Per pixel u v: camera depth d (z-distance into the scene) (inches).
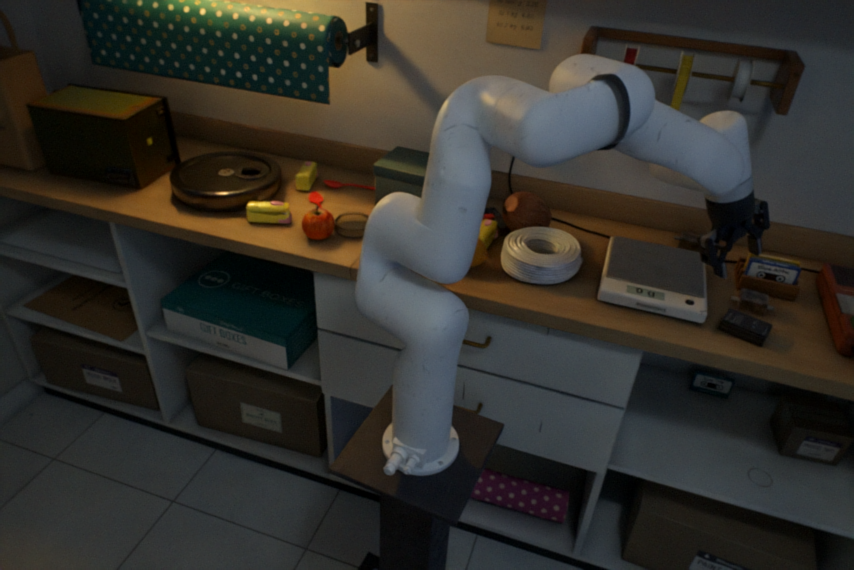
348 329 58.17
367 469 38.87
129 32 62.11
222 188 59.50
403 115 64.61
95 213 59.45
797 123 53.32
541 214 55.85
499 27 56.88
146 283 68.32
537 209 55.58
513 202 55.50
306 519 72.63
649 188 60.37
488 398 57.07
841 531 53.37
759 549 58.03
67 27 72.31
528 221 55.58
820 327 49.30
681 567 62.97
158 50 62.09
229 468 77.99
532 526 68.62
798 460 59.40
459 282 51.81
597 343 50.04
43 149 62.60
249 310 66.99
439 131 30.33
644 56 54.39
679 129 33.66
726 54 52.31
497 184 64.35
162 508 72.80
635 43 54.08
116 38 62.95
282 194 63.25
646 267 52.36
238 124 71.02
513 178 63.43
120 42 63.04
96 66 73.92
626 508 71.21
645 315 49.37
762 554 57.94
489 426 42.38
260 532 71.00
